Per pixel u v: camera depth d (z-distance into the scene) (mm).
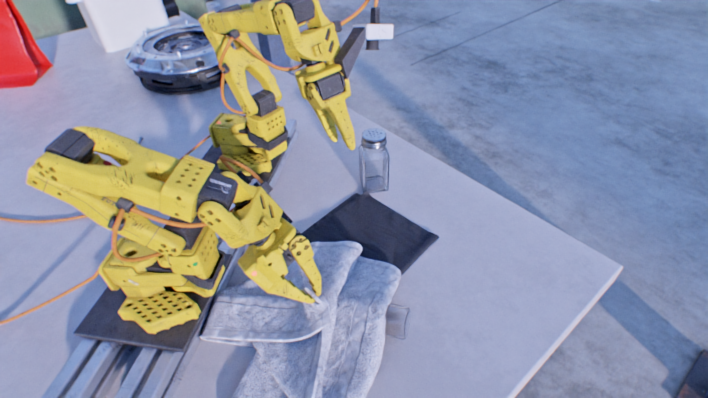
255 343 471
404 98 2465
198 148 802
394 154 766
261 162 655
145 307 459
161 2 1203
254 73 590
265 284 403
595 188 1806
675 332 1290
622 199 1748
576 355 1245
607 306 1366
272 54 2174
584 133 2126
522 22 3341
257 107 583
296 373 429
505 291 534
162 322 447
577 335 1293
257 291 527
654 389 1164
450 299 527
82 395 414
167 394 434
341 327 474
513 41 3056
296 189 700
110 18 1137
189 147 806
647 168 1897
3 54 1010
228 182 373
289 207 667
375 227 621
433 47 3022
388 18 3517
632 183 1823
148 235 374
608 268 556
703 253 1519
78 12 2035
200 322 496
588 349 1258
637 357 1234
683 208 1696
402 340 487
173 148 805
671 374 1193
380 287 495
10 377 469
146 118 895
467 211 647
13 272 584
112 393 452
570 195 1778
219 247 553
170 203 348
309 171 736
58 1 1964
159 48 1013
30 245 623
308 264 432
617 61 2745
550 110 2307
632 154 1980
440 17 3493
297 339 455
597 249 1549
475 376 453
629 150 2005
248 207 385
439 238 606
